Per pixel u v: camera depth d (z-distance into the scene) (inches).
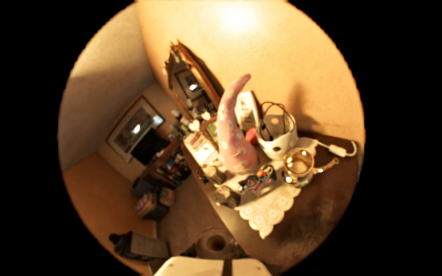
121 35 11.15
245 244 5.66
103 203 26.99
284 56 6.29
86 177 25.73
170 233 38.20
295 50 4.83
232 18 5.80
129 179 66.23
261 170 8.47
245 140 10.55
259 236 5.66
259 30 5.59
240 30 6.86
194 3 5.08
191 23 8.83
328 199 3.43
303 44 3.69
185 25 9.61
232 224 8.43
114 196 39.08
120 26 7.95
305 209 4.70
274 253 3.36
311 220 3.51
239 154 10.41
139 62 31.45
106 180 41.72
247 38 7.36
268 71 9.41
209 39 10.56
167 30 12.22
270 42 6.07
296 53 5.00
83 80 10.23
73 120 13.28
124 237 17.55
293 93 8.86
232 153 10.57
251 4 3.19
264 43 6.64
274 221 6.00
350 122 3.40
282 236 4.31
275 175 8.79
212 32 9.09
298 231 3.67
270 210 7.18
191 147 34.13
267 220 6.54
